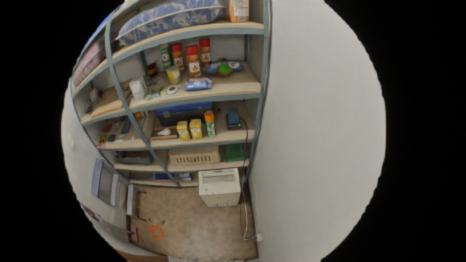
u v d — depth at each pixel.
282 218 0.528
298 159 0.430
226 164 1.228
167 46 0.740
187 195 1.488
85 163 0.677
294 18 0.266
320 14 0.138
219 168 1.209
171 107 0.910
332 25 0.125
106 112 0.652
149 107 0.686
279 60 0.479
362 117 0.139
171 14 0.372
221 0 0.573
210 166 1.215
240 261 0.904
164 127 0.982
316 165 0.319
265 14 0.387
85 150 0.718
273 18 0.399
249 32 0.459
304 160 0.389
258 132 0.956
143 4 0.397
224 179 1.106
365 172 0.116
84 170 0.628
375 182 0.056
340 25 0.090
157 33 0.449
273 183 0.691
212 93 0.673
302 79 0.353
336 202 0.198
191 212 1.349
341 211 0.163
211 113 0.826
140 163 1.220
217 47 0.856
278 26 0.390
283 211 0.529
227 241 1.109
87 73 0.423
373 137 0.102
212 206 1.352
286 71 0.445
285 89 0.483
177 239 1.100
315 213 0.280
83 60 0.302
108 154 1.147
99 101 0.763
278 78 0.527
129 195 1.179
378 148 0.078
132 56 0.776
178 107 0.916
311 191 0.331
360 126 0.148
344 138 0.205
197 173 1.573
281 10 0.310
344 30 0.089
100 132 1.032
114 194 0.924
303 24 0.241
